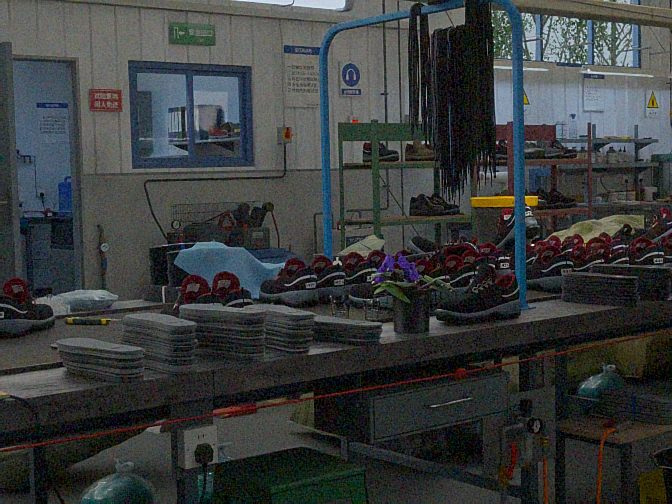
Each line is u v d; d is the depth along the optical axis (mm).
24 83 11649
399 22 9646
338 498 2665
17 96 11607
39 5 7652
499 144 7750
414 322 2860
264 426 5155
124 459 4613
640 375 5881
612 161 11338
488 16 3387
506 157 7697
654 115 12059
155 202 8273
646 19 4104
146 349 2436
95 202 7969
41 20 7665
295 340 2545
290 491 2583
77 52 7860
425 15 3600
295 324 2542
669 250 4177
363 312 3323
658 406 3441
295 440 4867
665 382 5956
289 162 9052
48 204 11865
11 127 6685
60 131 11916
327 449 4692
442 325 2996
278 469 2698
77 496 4089
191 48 8430
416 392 2790
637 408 3497
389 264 2879
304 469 2692
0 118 6775
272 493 2552
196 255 3732
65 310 3435
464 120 3405
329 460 2770
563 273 3685
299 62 9051
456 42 3437
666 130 12241
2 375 2395
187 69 8443
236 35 8687
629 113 11819
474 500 3911
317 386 2854
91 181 7944
